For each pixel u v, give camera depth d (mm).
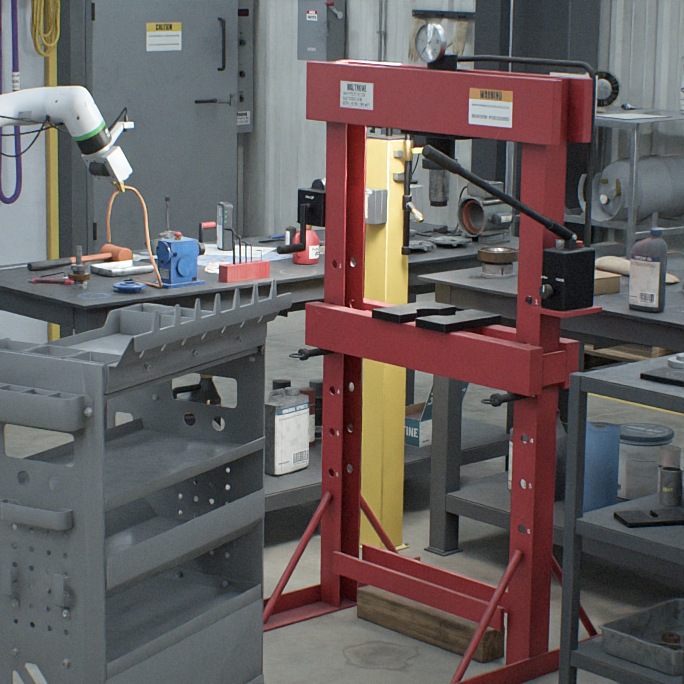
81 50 11477
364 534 6384
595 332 5756
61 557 4219
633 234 9381
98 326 5705
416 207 6221
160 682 4407
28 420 4132
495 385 5142
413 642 5527
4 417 4162
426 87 5232
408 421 6888
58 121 5780
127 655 4279
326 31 11696
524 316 5115
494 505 6167
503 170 10496
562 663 5031
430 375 9008
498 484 6411
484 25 10397
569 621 4997
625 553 5767
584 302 5040
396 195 6155
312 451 6795
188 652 4498
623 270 6261
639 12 10190
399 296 6228
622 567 6232
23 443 7665
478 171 10547
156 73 11752
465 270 6332
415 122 5277
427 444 6906
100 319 5706
